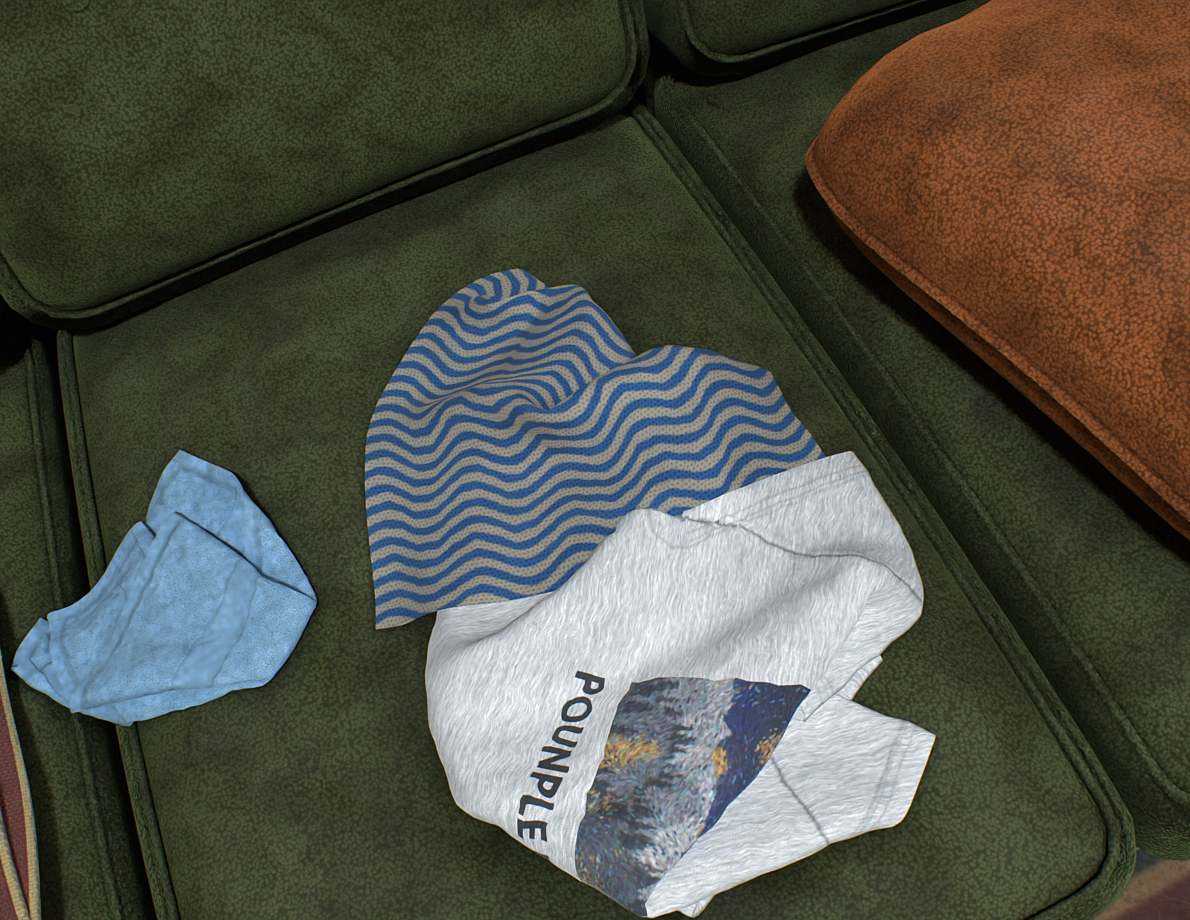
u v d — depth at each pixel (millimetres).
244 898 528
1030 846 504
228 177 674
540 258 712
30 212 640
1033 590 583
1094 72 539
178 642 593
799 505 591
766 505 590
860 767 520
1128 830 512
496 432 626
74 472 713
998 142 534
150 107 625
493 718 542
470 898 511
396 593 604
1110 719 541
